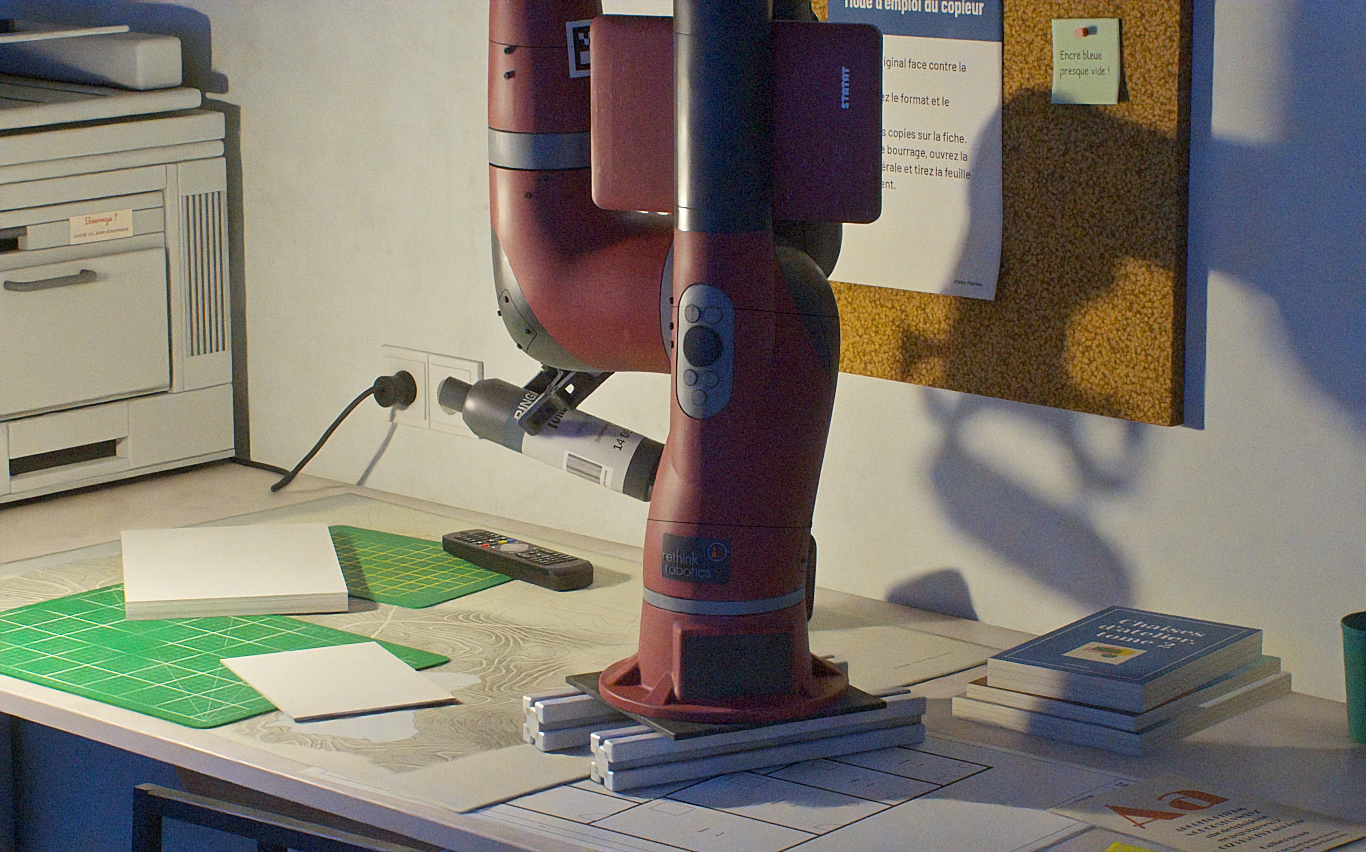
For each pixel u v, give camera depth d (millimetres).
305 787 3058
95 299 4051
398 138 4027
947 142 3469
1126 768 3079
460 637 3497
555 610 3593
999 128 3424
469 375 3988
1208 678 3215
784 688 3075
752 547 3058
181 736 3184
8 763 4654
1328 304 3233
